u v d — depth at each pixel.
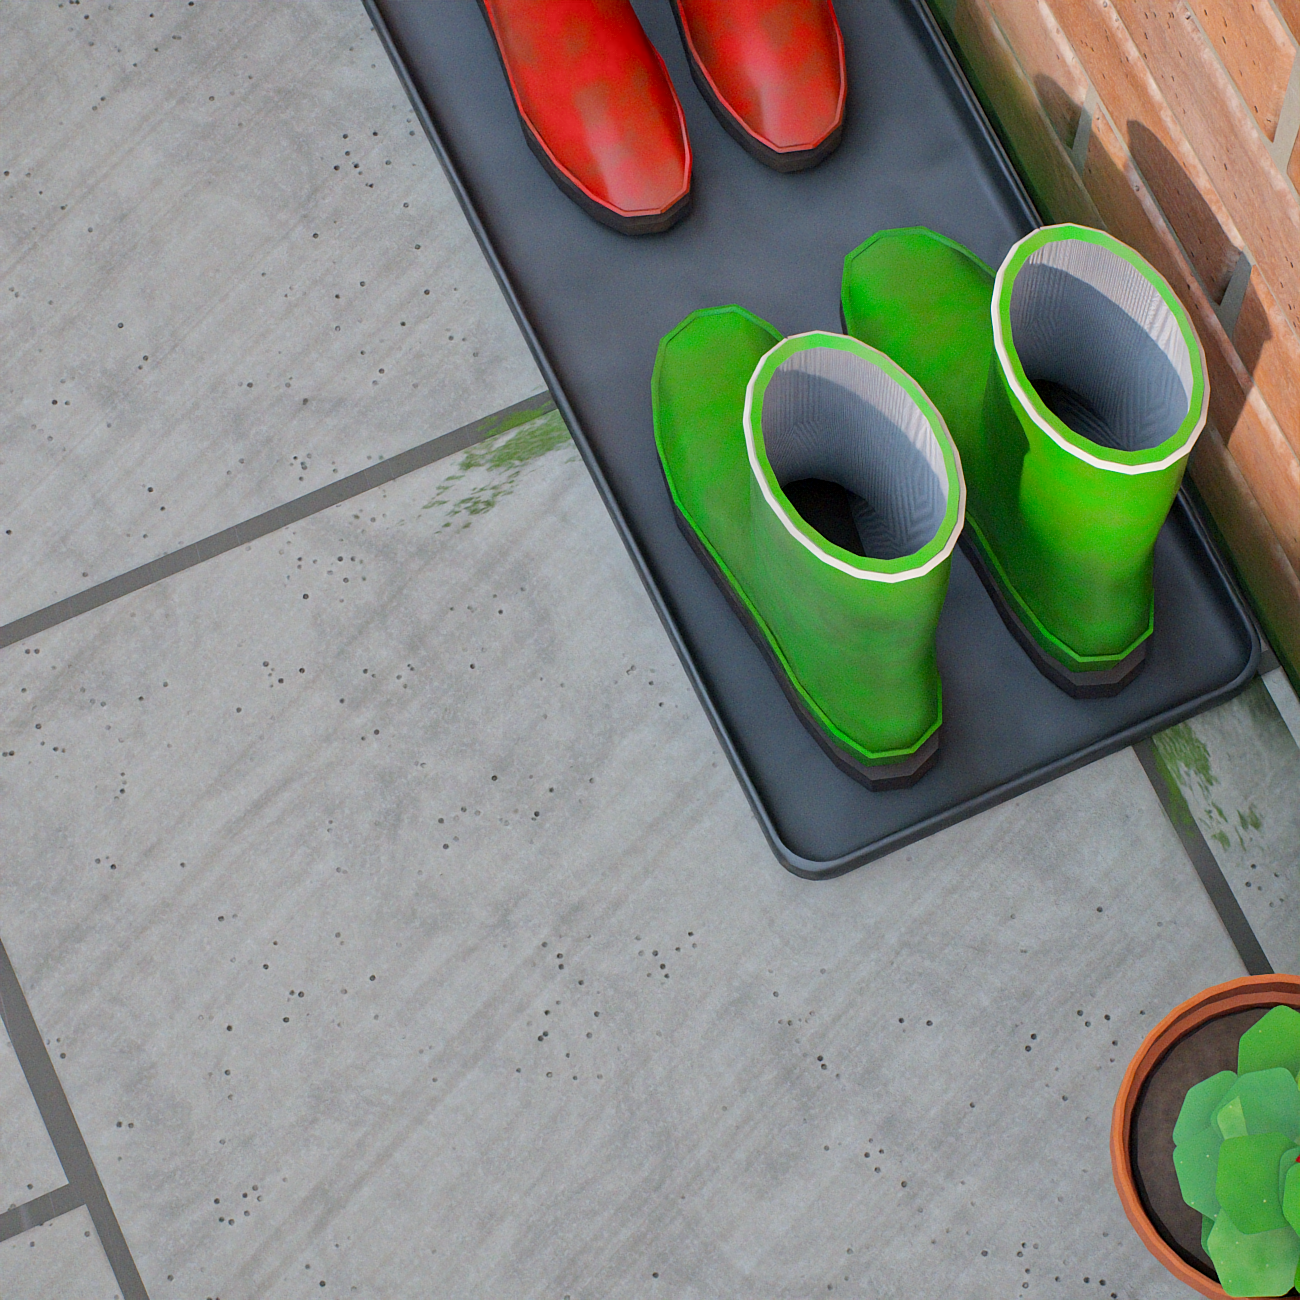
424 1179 1.507
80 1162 1.515
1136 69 1.404
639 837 1.546
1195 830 1.542
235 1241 1.502
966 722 1.551
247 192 1.640
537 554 1.585
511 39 1.584
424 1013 1.527
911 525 1.442
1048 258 1.367
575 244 1.621
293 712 1.567
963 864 1.538
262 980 1.533
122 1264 1.502
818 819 1.541
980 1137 1.504
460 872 1.544
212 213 1.637
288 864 1.547
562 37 1.573
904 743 1.493
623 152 1.595
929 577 1.329
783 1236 1.495
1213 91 1.325
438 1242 1.499
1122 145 1.473
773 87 1.601
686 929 1.534
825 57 1.606
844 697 1.464
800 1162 1.504
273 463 1.601
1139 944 1.526
